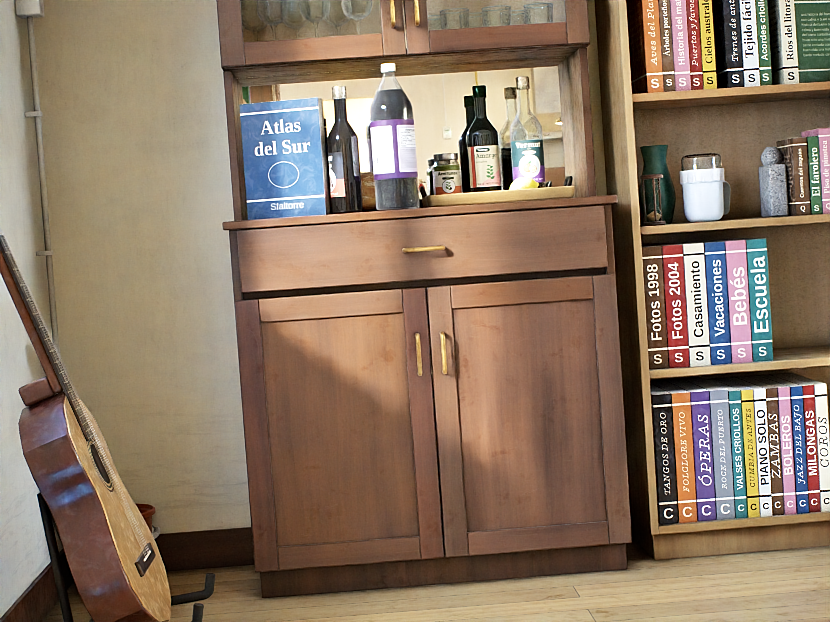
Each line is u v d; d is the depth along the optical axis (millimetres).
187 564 4003
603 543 3615
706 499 3730
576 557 3665
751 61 3706
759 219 3697
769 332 3735
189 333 3985
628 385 3878
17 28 3800
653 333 3722
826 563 3587
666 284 3718
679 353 3728
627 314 3820
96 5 3933
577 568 3666
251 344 3555
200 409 3996
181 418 3995
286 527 3587
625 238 3773
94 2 3932
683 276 3719
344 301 3560
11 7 3746
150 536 3089
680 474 3724
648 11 3680
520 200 3662
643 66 3718
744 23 3700
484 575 3657
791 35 3709
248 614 3489
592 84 4001
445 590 3589
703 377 4024
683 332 3726
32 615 3446
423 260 3563
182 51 3949
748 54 3704
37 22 3928
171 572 3989
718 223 3693
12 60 3715
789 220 3700
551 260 3577
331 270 3555
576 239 3577
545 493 3610
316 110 3586
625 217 3752
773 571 3547
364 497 3591
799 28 3760
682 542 3746
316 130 3589
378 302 3563
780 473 3735
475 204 3561
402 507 3597
